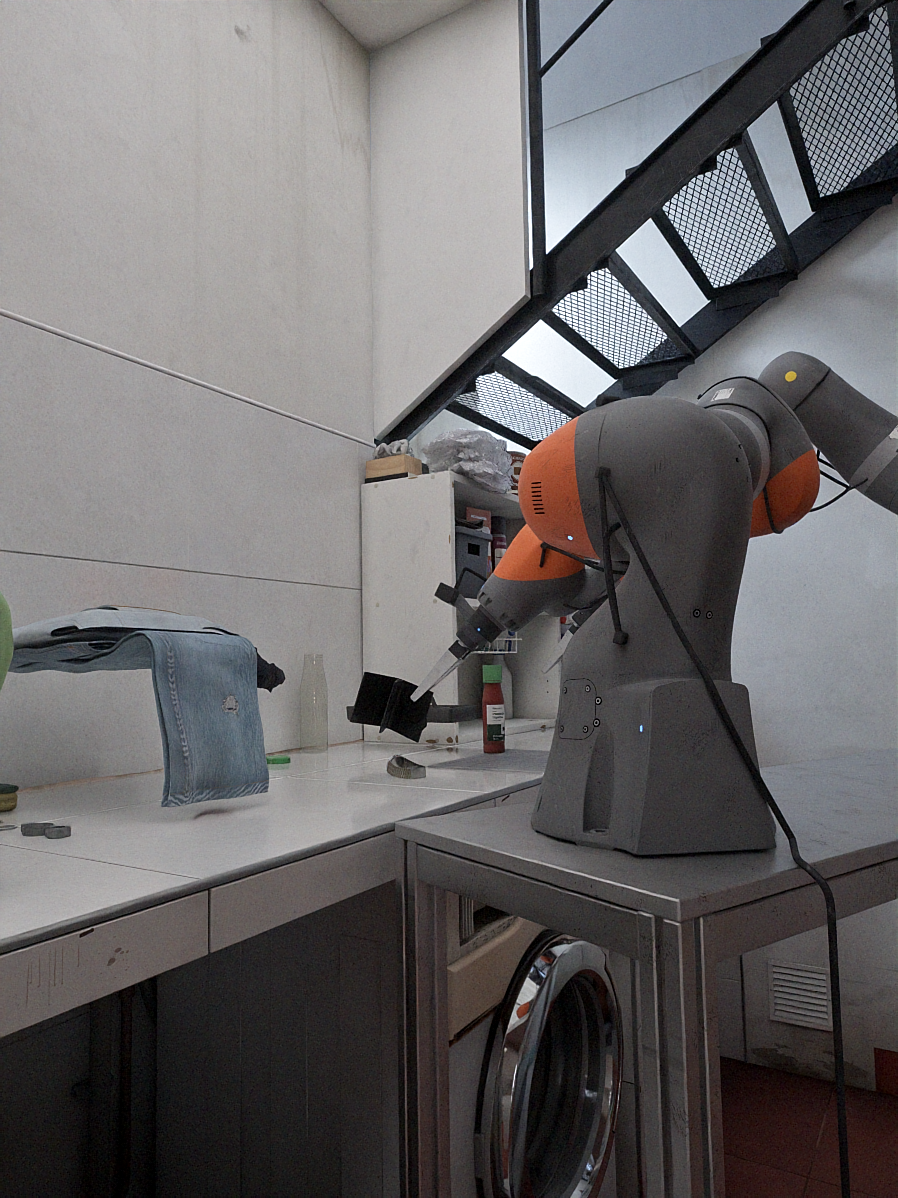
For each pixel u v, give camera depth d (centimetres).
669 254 254.4
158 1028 134.4
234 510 164.5
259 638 168.5
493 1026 119.7
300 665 178.7
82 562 134.9
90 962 60.8
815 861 69.2
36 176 132.3
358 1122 112.8
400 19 204.2
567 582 138.3
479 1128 113.1
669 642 78.0
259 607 169.0
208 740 101.9
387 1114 110.7
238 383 168.2
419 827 86.4
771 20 241.7
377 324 209.1
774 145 239.2
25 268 129.8
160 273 152.7
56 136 135.8
